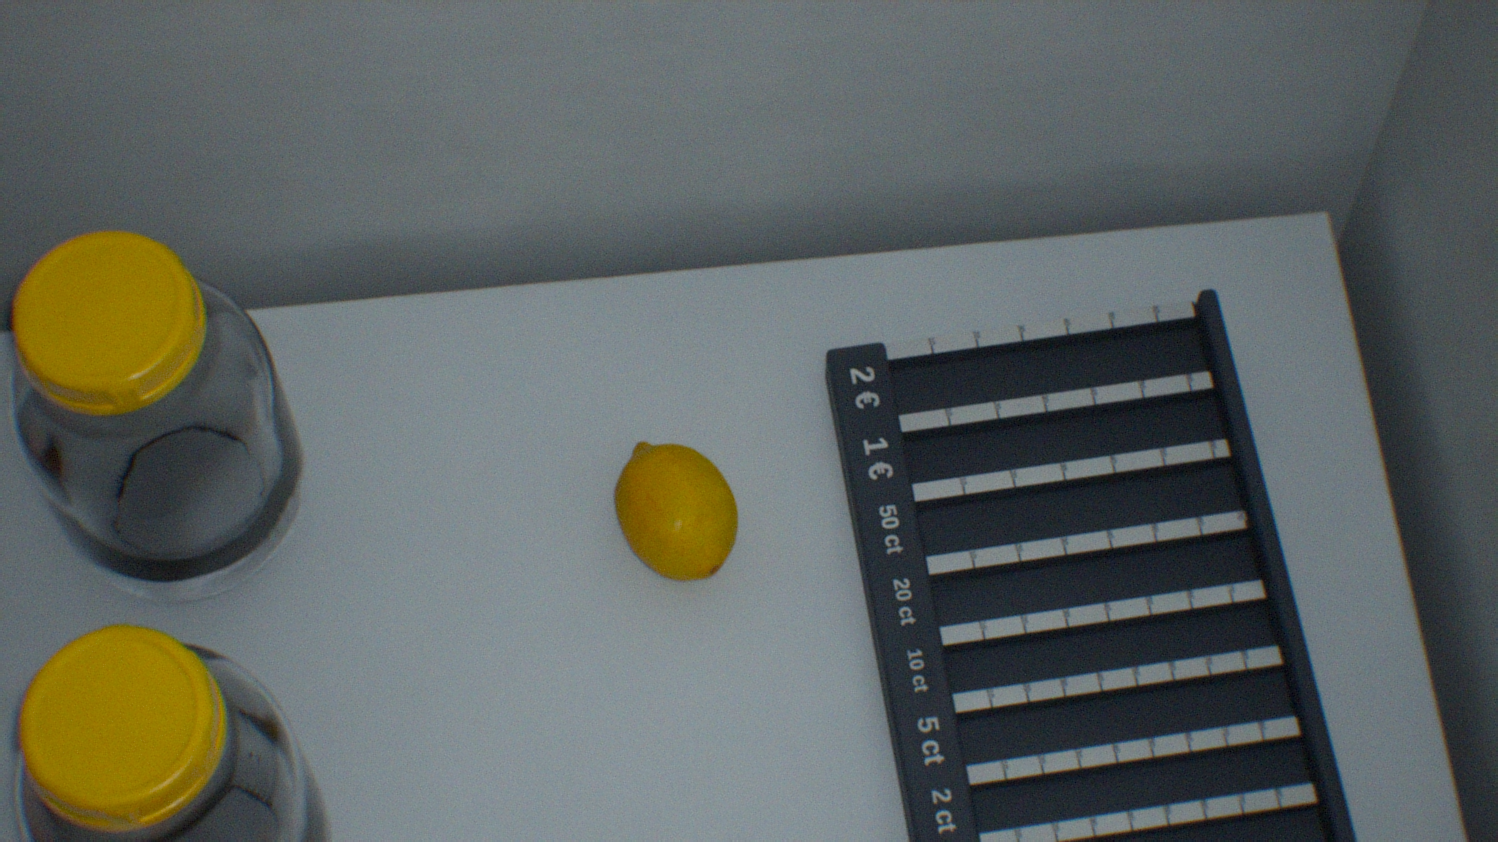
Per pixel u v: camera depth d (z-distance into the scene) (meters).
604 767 1.223
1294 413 1.299
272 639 1.250
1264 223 1.345
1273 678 1.227
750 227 1.357
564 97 1.235
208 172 1.261
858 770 1.222
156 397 1.105
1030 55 1.243
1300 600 1.257
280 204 1.293
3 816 1.214
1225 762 1.210
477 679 1.241
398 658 1.246
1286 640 1.213
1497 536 1.206
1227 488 1.269
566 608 1.257
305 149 1.252
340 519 1.277
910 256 1.338
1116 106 1.290
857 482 1.253
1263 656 1.219
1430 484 1.303
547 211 1.323
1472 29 1.177
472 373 1.310
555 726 1.231
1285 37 1.251
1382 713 1.232
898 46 1.226
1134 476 1.266
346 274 1.358
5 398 1.305
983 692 1.212
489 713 1.234
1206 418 1.285
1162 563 1.252
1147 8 1.219
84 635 1.042
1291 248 1.339
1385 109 1.318
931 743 1.197
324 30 1.170
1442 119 1.232
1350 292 1.418
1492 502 1.209
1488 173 1.173
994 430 1.282
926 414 1.273
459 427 1.298
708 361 1.313
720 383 1.307
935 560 1.240
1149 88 1.279
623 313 1.324
